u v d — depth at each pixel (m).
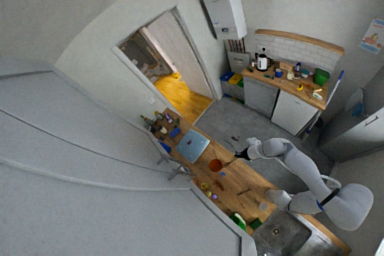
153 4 0.588
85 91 0.280
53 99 0.113
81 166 0.100
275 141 0.318
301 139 1.298
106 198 0.106
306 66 0.773
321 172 0.930
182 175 0.435
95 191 0.099
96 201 0.089
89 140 0.153
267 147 0.353
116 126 0.335
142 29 2.109
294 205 0.263
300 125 1.093
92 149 0.145
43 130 0.066
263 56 0.958
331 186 0.132
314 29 0.367
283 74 0.976
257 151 0.414
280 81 0.961
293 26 0.519
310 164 0.191
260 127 1.746
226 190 0.829
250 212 0.663
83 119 0.185
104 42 0.591
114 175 0.148
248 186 0.763
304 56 0.698
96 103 0.320
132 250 0.068
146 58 4.460
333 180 0.126
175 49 1.566
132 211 0.123
